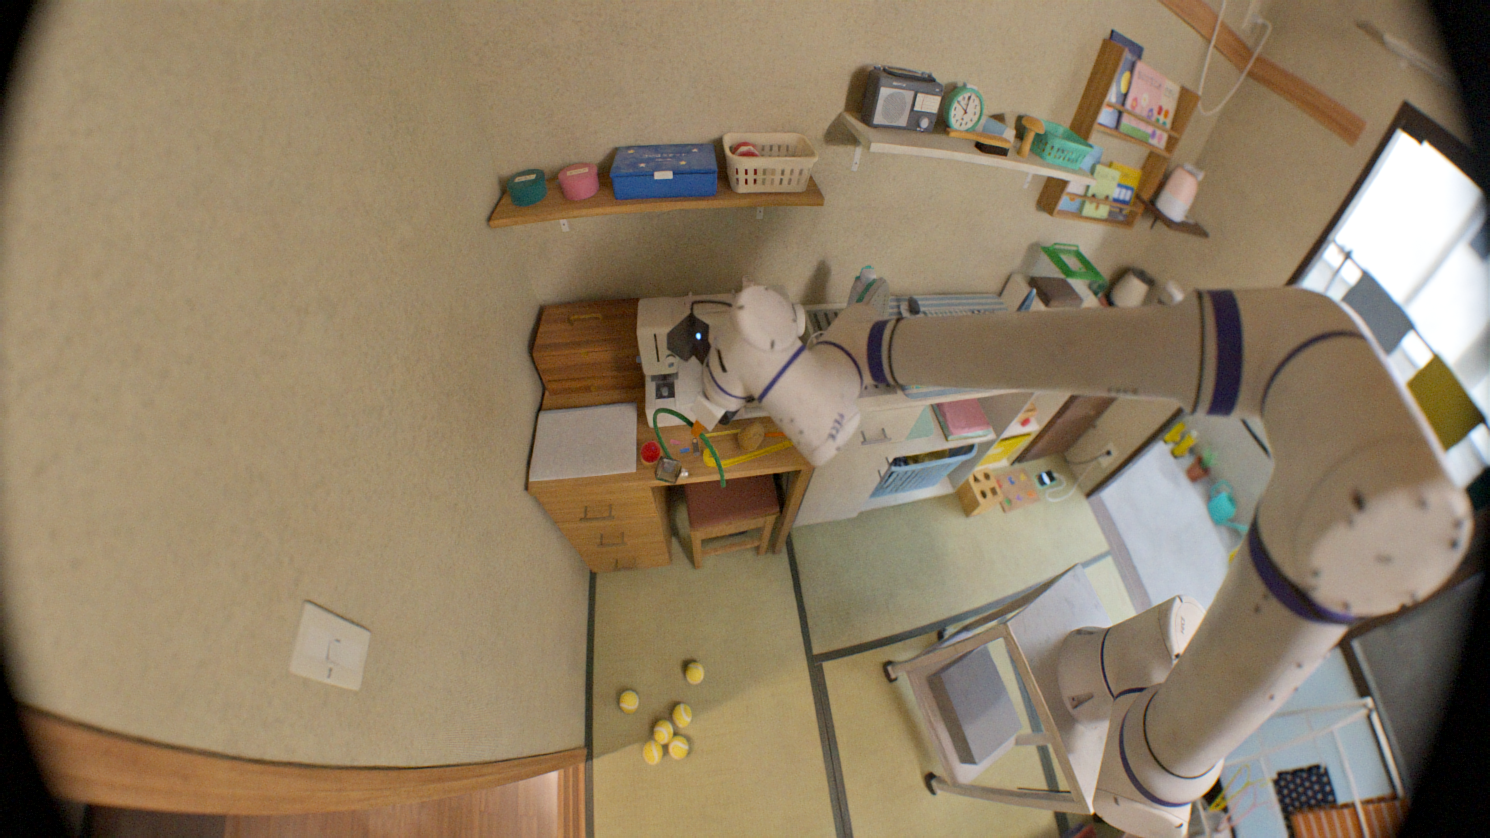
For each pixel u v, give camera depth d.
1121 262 1.335
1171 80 0.780
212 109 0.182
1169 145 0.882
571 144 0.847
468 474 0.692
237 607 0.205
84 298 0.089
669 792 1.038
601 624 1.350
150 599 0.124
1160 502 1.644
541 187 0.806
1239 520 1.478
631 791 1.030
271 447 0.275
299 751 0.227
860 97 0.857
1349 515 0.084
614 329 1.046
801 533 1.601
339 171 0.371
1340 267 0.742
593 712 1.168
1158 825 0.276
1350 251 0.671
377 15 0.392
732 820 0.995
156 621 0.124
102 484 0.100
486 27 0.637
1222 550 1.420
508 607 0.783
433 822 0.863
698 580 1.472
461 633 0.589
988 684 0.975
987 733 0.891
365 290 0.436
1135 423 1.400
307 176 0.319
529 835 0.905
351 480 0.392
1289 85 0.538
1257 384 0.193
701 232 1.066
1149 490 1.694
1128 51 0.730
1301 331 0.153
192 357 0.188
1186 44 0.692
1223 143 0.846
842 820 0.991
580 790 1.012
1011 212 1.126
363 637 0.360
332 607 0.327
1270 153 0.673
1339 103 0.390
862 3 0.710
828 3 0.709
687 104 0.829
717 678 1.264
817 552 1.553
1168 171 1.019
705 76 0.792
